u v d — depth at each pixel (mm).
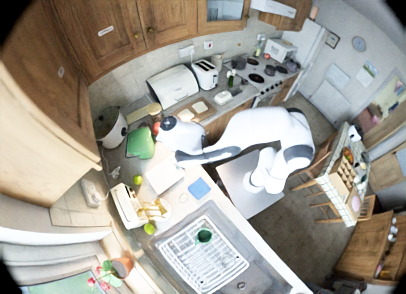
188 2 452
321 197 1643
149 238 671
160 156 896
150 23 460
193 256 625
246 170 1032
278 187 602
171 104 1074
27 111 82
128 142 754
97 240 484
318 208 1572
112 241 503
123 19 359
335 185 966
